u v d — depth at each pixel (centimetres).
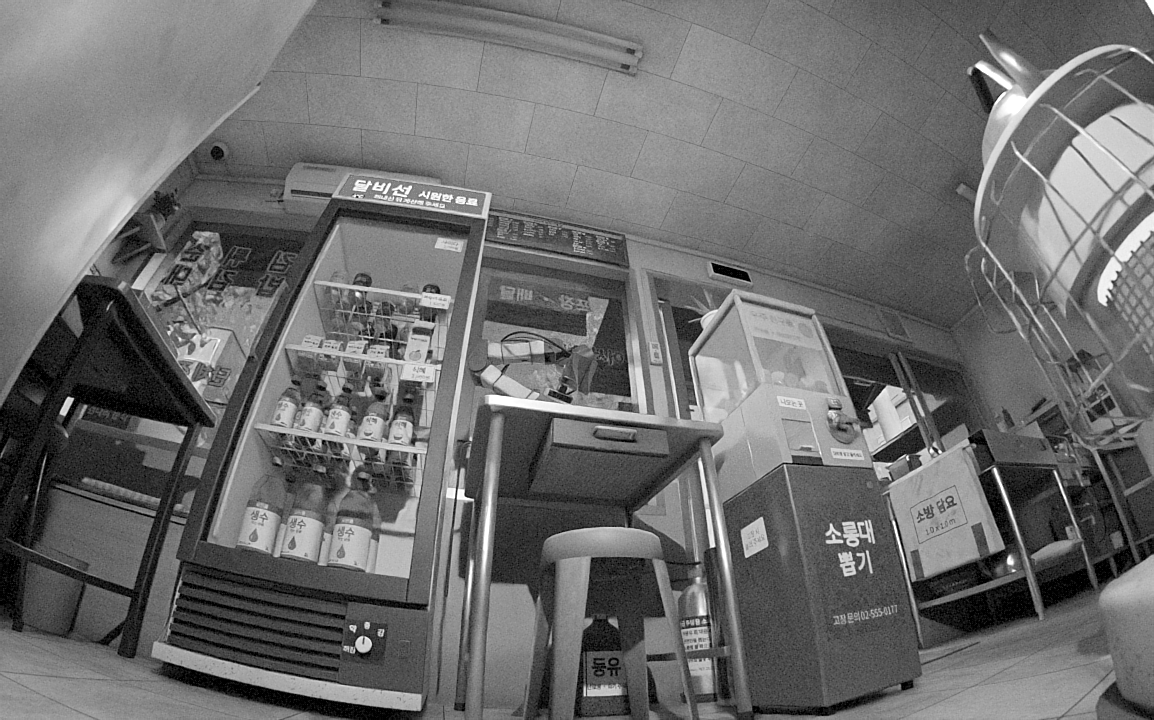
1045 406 222.7
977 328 311.1
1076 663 39.3
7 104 10.0
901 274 292.5
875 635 76.8
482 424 110.3
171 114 30.9
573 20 173.1
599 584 154.8
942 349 317.5
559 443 102.9
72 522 88.5
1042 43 139.2
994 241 40.7
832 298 303.7
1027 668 50.6
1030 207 33.0
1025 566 122.2
